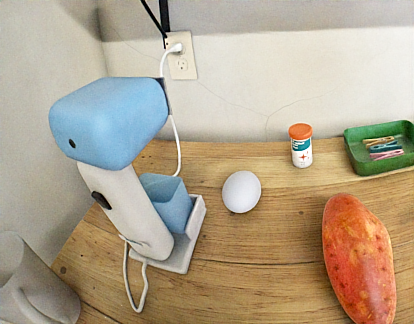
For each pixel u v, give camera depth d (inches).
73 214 7.81
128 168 6.44
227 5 17.51
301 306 5.81
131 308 2.96
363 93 20.44
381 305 4.61
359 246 6.84
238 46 18.31
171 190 12.48
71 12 12.35
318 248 9.27
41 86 8.58
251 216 11.36
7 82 5.00
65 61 11.61
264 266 8.01
